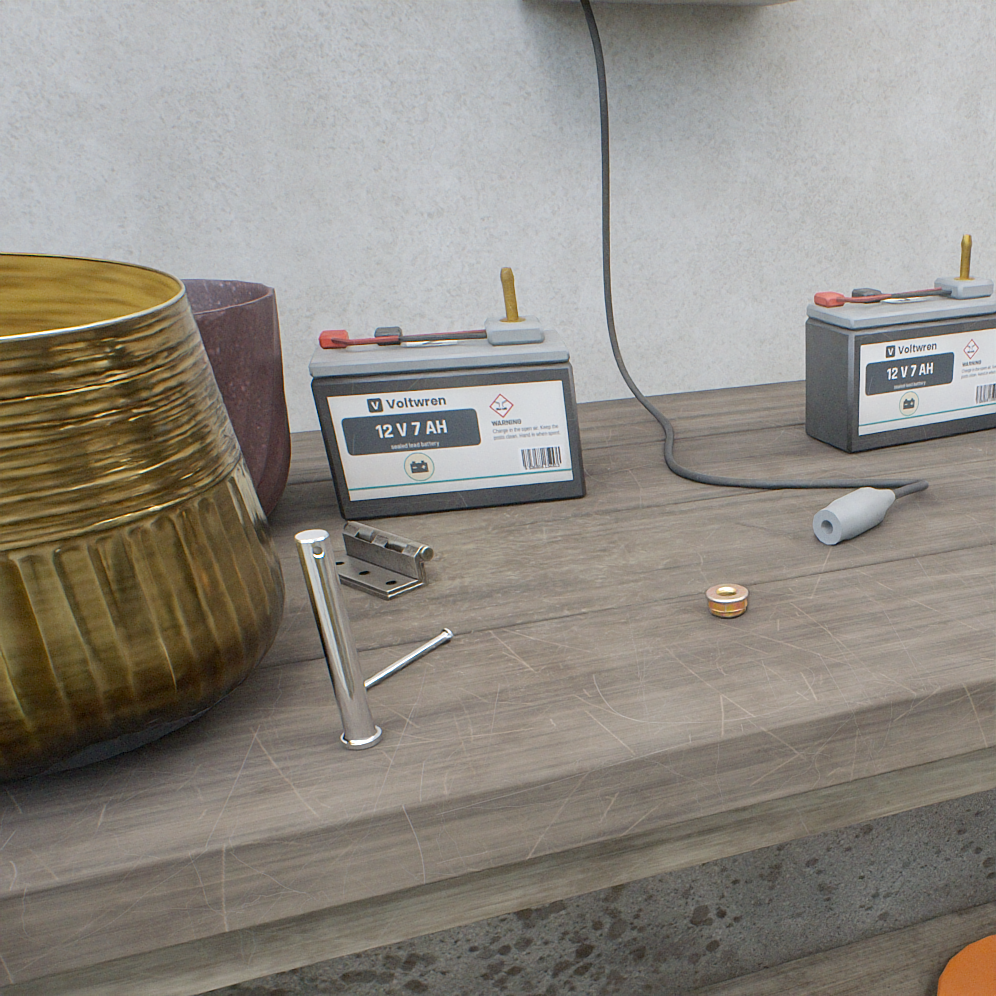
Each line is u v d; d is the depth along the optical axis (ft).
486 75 2.579
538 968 3.931
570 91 2.663
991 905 4.618
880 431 2.567
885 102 2.970
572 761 1.386
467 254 2.743
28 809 1.300
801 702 1.516
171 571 1.272
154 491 1.239
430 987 3.782
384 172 2.591
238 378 1.887
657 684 1.566
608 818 1.431
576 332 2.937
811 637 1.699
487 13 2.522
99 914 1.219
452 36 2.517
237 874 1.262
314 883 1.307
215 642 1.344
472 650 1.667
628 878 1.631
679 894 4.028
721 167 2.883
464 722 1.474
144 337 1.209
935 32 2.934
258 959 1.449
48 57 2.262
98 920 1.222
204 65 2.367
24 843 1.240
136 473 1.215
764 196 2.962
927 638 1.693
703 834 1.648
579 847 1.437
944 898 4.622
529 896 1.575
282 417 2.040
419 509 2.200
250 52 2.387
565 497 2.278
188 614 1.301
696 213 2.913
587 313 2.925
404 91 2.531
